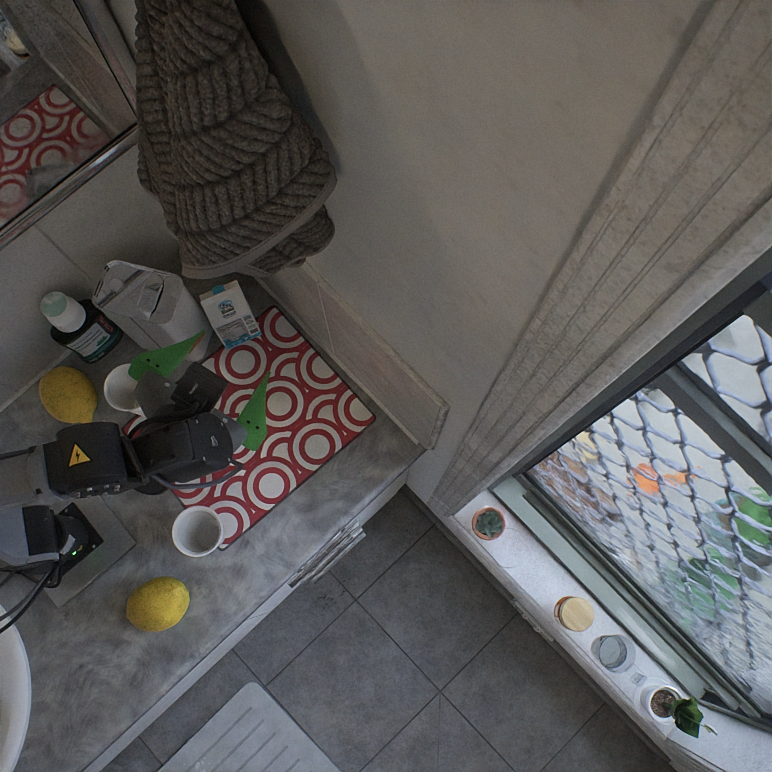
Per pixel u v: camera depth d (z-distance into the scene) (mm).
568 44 266
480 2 287
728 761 1188
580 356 427
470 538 1523
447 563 1836
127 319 994
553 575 1503
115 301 981
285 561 1080
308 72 466
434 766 1725
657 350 575
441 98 364
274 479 1105
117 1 689
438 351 705
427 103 378
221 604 1064
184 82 417
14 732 1004
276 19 445
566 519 1239
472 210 428
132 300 982
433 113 381
